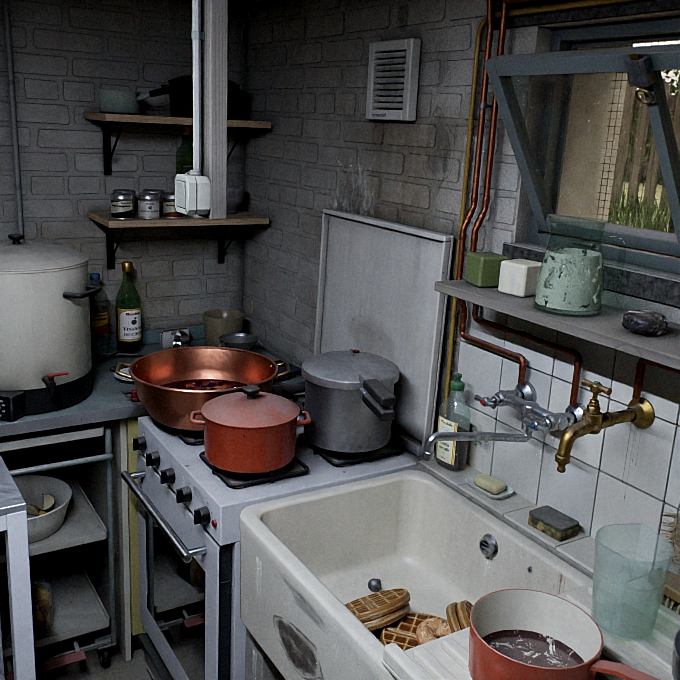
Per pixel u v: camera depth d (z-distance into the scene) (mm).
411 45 1960
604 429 1585
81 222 2679
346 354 2036
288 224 2678
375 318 2222
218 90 1460
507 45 1729
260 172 2817
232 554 1832
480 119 1761
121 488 2384
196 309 2974
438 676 1189
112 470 2330
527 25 1665
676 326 1405
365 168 2243
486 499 1780
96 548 2750
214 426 1817
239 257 3015
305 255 2602
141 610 2393
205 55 1458
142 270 2830
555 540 1618
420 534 1924
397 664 1200
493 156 1799
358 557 1888
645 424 1489
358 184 2281
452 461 1897
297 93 2542
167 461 2057
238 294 3052
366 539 1888
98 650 2500
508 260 1608
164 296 2895
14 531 1624
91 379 2478
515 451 1811
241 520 1675
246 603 1705
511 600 1257
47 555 2626
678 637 1186
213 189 1503
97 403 2278
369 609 1596
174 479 2011
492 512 1749
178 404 1994
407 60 1979
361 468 1988
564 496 1694
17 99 2489
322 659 1419
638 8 1432
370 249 2218
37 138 2546
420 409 2072
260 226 2862
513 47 1714
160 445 2096
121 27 2590
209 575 1849
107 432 2287
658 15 1432
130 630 2520
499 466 1863
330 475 1941
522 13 1649
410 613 1646
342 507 1826
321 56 2391
